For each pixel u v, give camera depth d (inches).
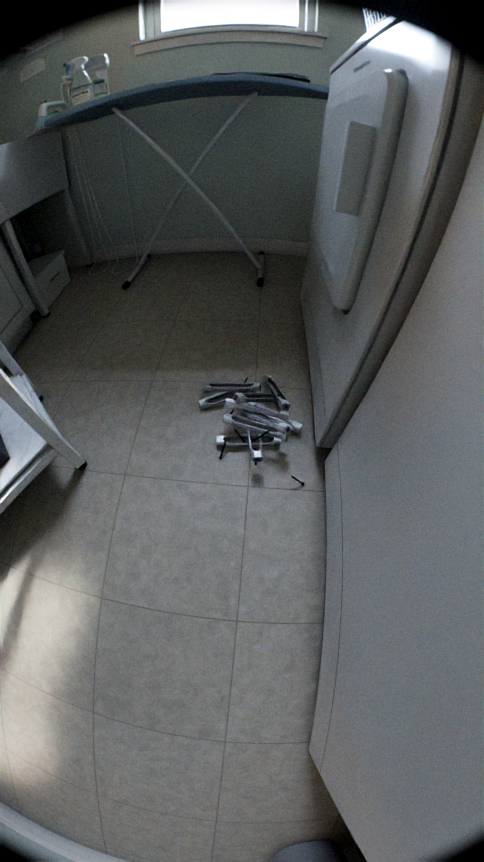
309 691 16.77
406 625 8.50
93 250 46.48
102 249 46.50
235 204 38.74
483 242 4.66
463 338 6.85
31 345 35.94
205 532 23.36
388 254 10.09
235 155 29.36
